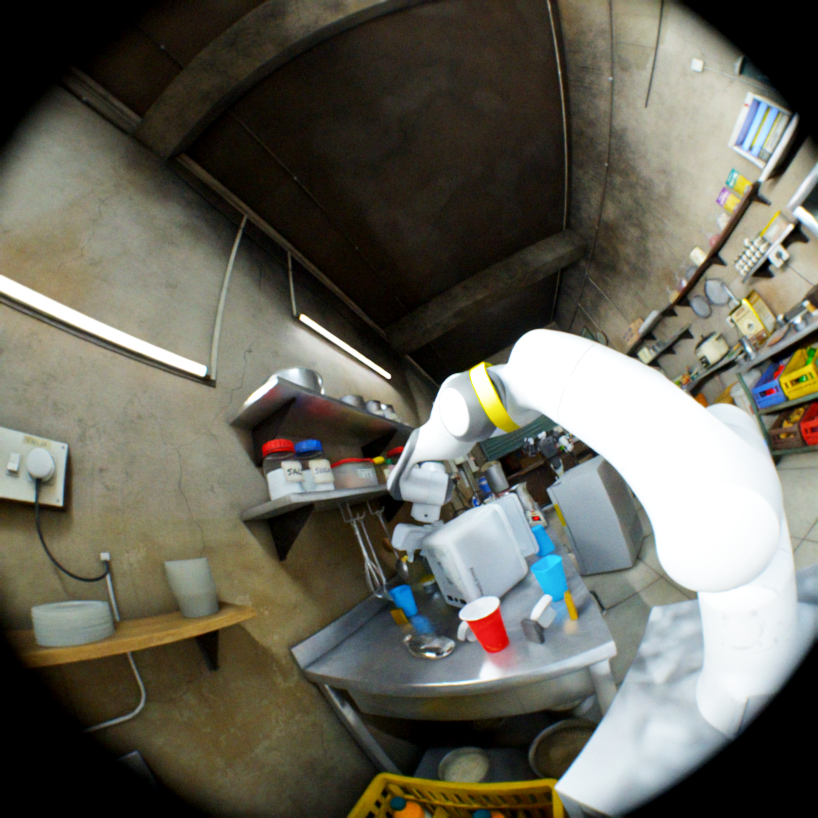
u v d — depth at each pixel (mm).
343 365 1607
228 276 866
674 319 1594
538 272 2707
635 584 804
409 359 3866
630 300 2210
